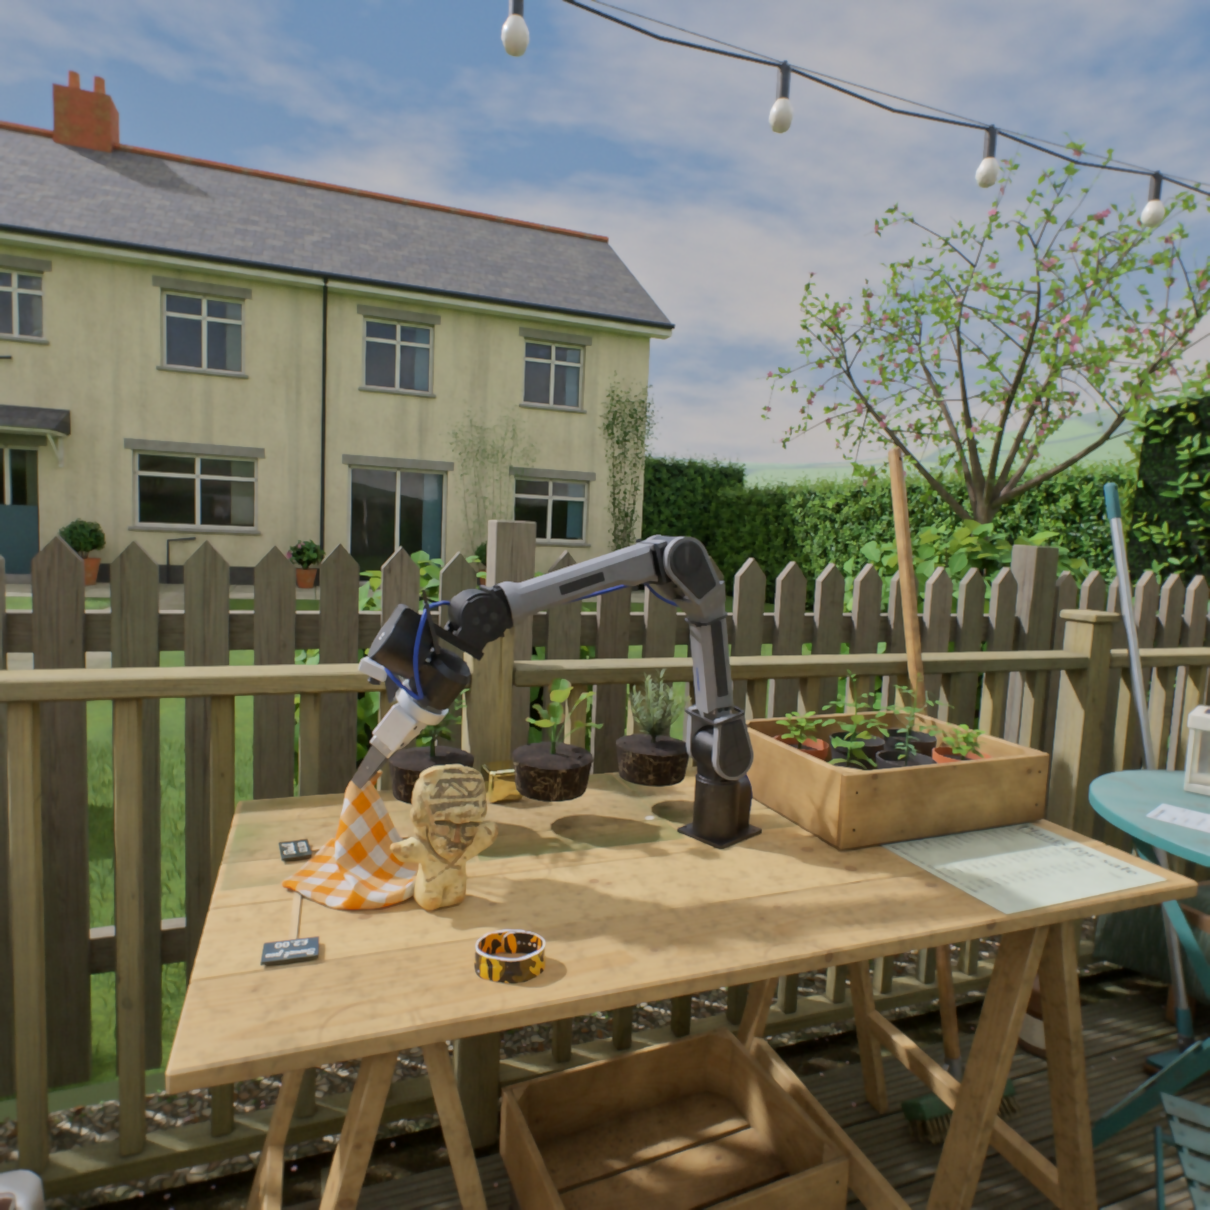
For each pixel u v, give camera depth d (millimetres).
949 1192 992
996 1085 976
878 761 1195
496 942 760
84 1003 1443
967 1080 1008
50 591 1359
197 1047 608
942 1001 1527
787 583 1901
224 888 868
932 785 1098
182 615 1457
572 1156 1141
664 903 880
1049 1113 1556
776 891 922
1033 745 1830
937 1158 1429
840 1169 1028
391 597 1567
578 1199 1068
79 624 1379
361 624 1574
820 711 1977
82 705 1394
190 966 1502
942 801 1109
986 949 2177
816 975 2009
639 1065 1228
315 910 829
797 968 781
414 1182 1327
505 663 1327
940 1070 1333
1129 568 3671
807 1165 1095
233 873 906
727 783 1055
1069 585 2247
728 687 1046
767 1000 1402
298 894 856
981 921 871
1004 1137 1194
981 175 1562
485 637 890
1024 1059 1719
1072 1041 1021
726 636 1041
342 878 900
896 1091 1598
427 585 2360
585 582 945
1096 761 1882
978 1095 990
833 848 1059
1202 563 3370
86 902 1429
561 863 973
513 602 907
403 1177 1334
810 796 1105
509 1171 1104
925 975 1782
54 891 1407
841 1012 1683
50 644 1367
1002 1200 1343
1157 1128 932
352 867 886
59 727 1384
